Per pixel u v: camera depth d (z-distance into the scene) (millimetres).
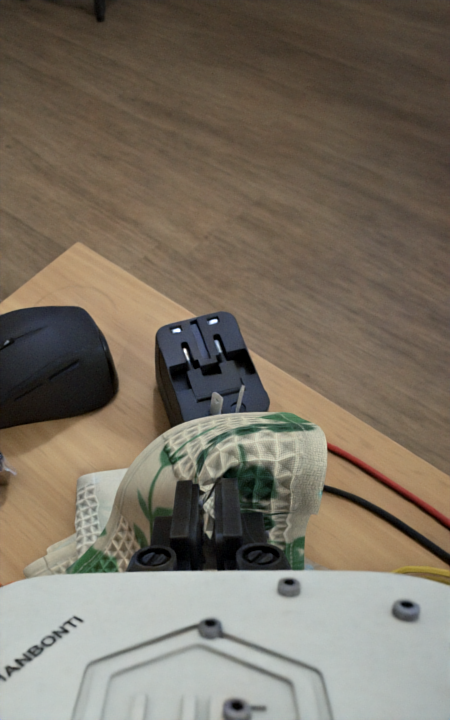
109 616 106
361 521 310
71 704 88
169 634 99
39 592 118
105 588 115
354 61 1721
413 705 79
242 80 1762
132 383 370
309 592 104
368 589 102
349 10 1831
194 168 1627
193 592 109
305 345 1319
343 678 85
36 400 351
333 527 311
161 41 1913
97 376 353
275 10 1891
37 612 112
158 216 1567
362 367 1273
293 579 104
